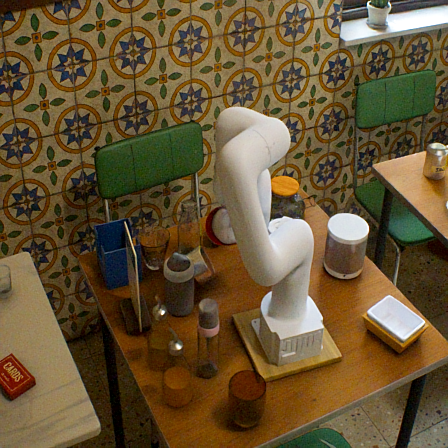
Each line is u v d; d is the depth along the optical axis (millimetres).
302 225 1413
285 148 1356
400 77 2501
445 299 2822
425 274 2942
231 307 1665
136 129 2296
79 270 2476
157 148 2163
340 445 1726
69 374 1500
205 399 1449
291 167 2694
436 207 1995
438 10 2738
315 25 2413
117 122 2250
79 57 2079
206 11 2196
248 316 1622
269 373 1488
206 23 2217
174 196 2506
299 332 1476
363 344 1576
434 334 1601
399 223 2444
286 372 1493
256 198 1293
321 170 2775
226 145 1298
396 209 2503
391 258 3023
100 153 2084
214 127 2435
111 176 2124
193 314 1645
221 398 1452
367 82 2457
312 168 2747
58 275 2444
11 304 1665
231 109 1399
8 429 1381
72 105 2147
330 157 2762
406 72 2722
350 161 2825
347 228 1708
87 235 2417
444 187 2076
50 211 2300
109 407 2378
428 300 2817
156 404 1437
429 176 2108
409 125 2880
